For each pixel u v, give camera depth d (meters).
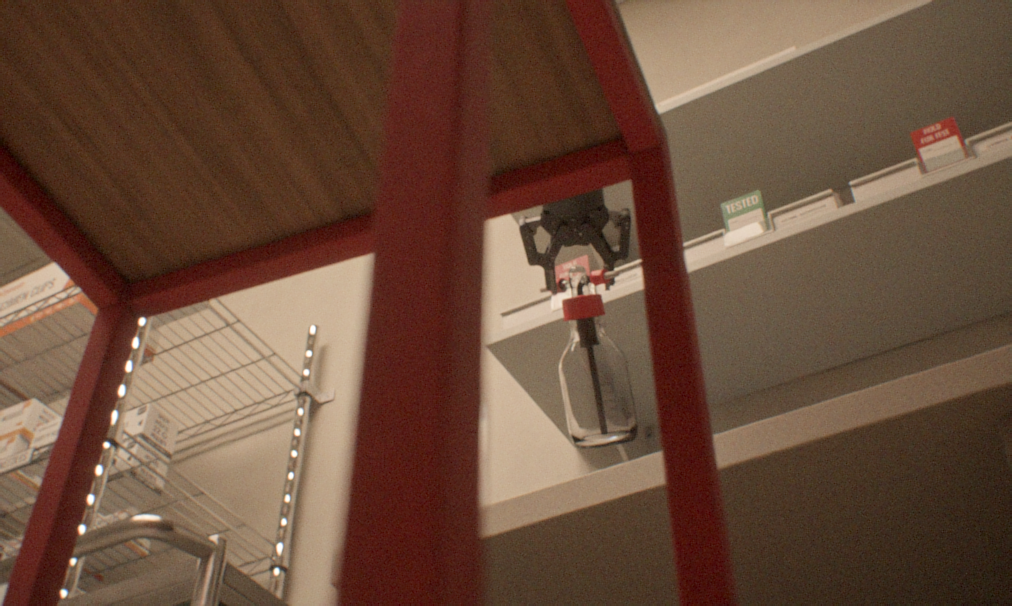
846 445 1.007
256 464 2.310
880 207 1.541
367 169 0.838
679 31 2.524
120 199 0.859
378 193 0.322
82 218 0.873
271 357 2.510
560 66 0.774
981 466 1.030
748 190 2.002
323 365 2.403
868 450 1.013
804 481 1.046
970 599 1.199
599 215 1.420
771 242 1.588
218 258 0.898
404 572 0.234
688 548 0.583
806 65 1.816
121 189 0.852
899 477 1.042
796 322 1.704
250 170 0.839
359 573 0.238
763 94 1.856
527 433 2.006
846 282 1.643
